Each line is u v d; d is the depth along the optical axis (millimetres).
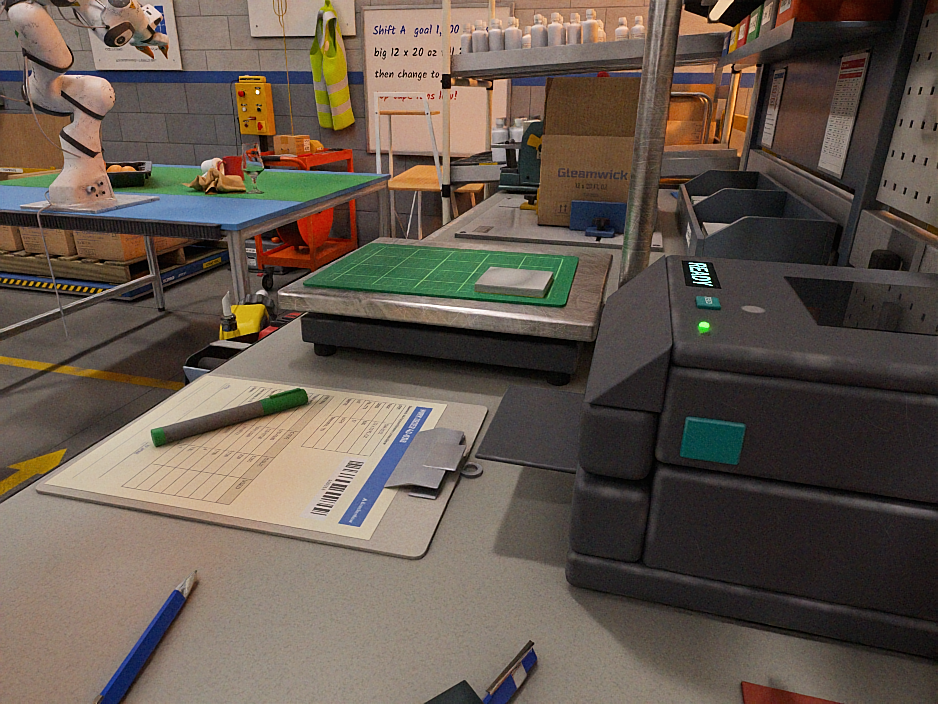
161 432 542
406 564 417
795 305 374
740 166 2072
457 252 862
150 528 448
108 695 314
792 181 1360
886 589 335
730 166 2102
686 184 1696
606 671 341
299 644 356
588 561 382
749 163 1938
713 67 3475
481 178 2341
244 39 4131
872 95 971
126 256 3729
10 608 378
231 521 452
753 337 324
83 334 3233
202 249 4625
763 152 1844
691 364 319
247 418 586
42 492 484
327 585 398
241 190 2360
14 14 1711
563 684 333
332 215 4244
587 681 335
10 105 4814
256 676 336
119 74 4469
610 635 364
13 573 405
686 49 2012
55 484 491
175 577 404
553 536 445
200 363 795
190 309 3621
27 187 2461
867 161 907
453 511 470
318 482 498
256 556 423
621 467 351
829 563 339
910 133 815
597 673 340
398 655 349
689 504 348
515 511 471
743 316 355
